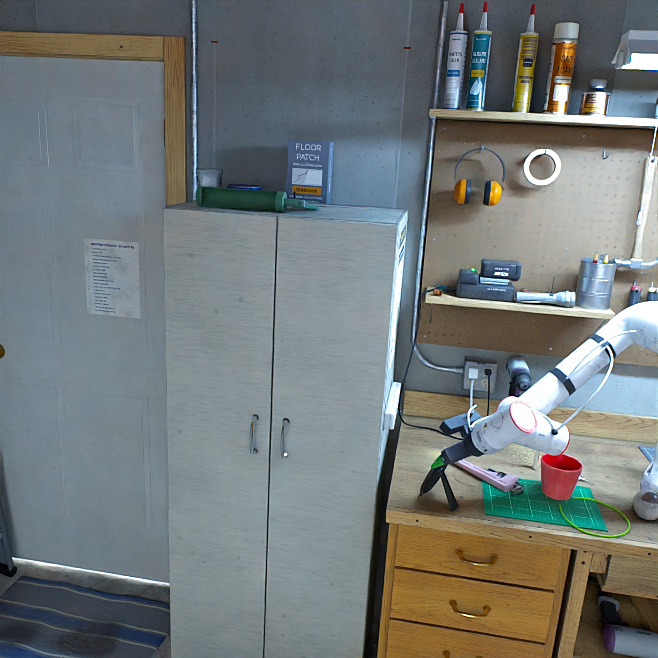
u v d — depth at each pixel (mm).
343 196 2126
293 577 2054
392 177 2082
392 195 2097
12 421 2608
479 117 1813
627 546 1583
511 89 1952
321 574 2033
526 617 1733
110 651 2334
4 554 2693
